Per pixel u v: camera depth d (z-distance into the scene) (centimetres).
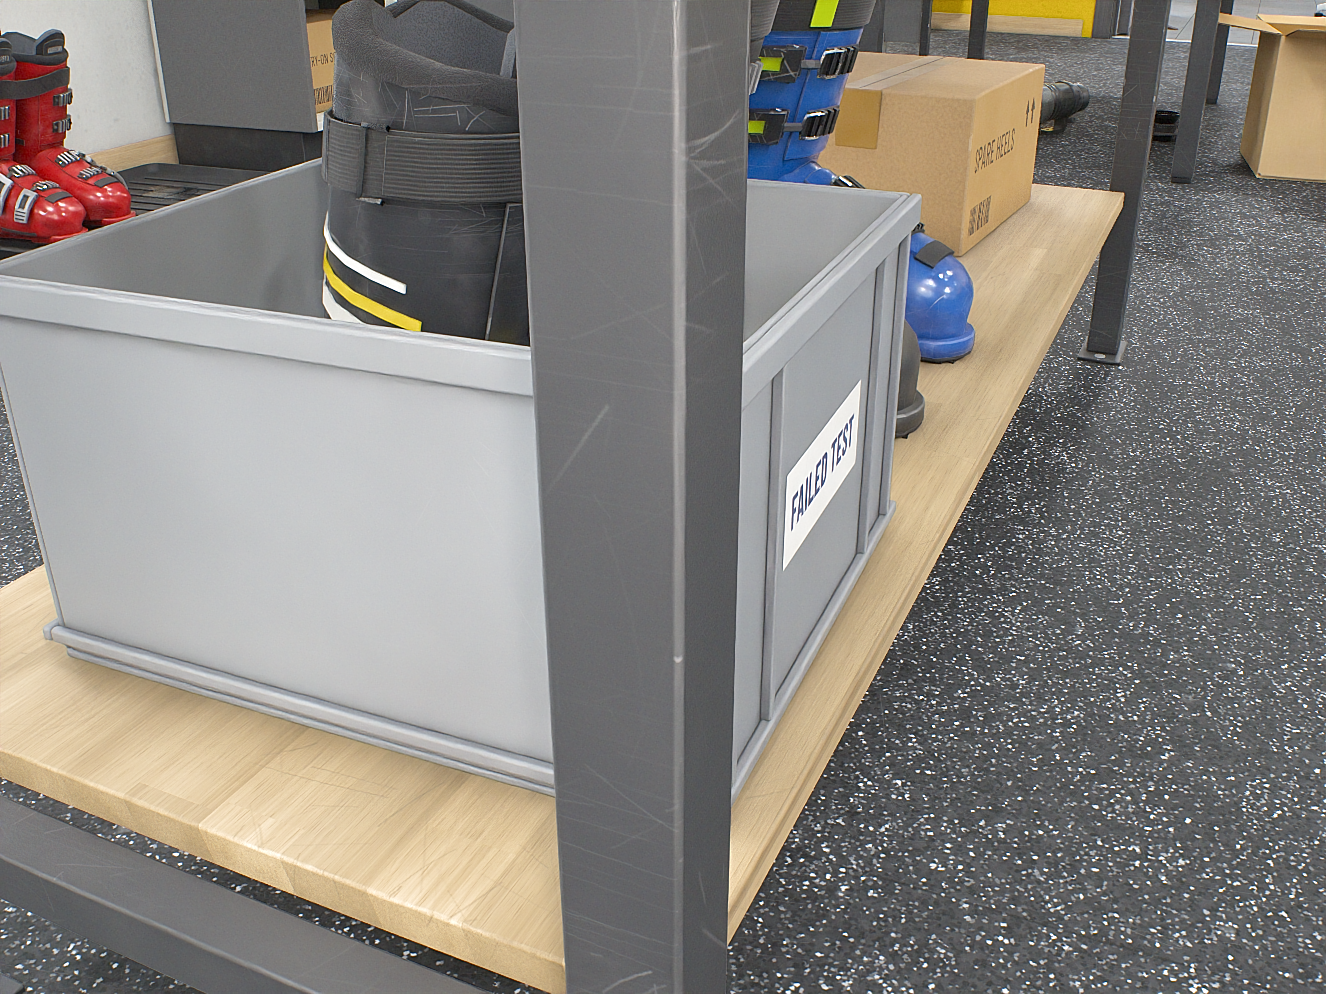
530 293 28.7
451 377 45.0
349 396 48.1
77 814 84.5
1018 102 136.1
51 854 52.4
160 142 277.5
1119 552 117.1
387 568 51.0
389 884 48.3
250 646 56.4
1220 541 118.9
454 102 52.8
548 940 45.7
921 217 127.7
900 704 95.8
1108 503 126.3
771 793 53.1
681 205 26.3
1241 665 100.0
